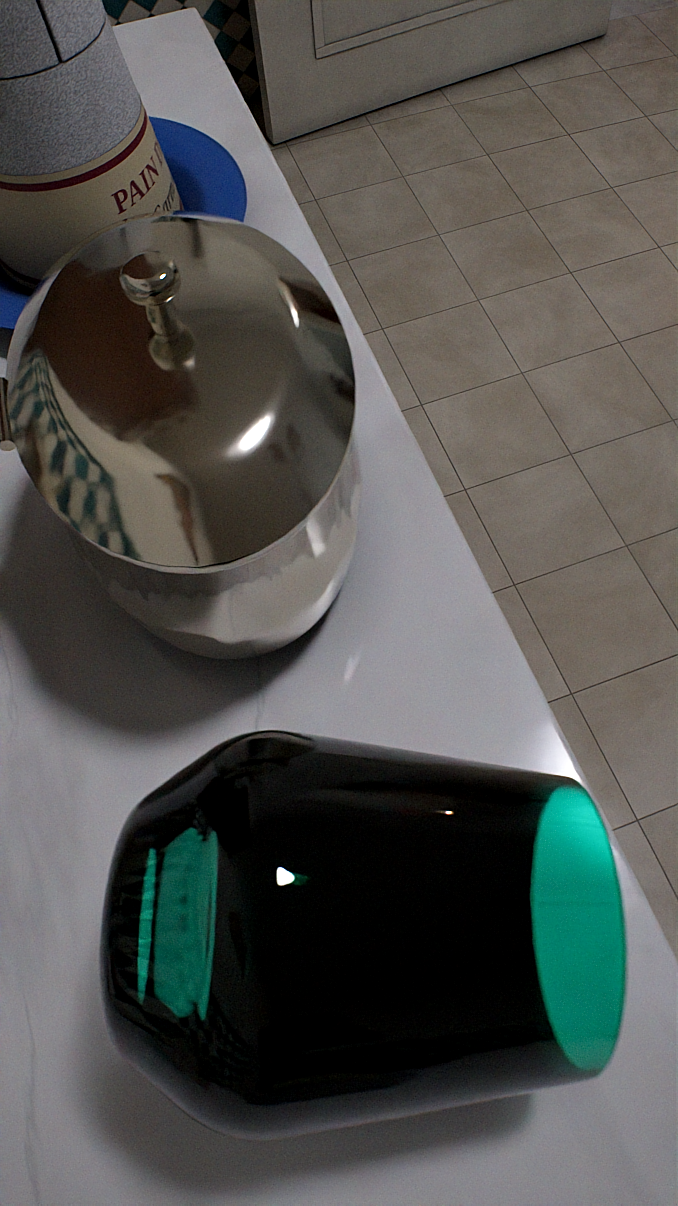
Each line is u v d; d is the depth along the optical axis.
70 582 0.402
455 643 0.382
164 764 0.359
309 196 1.828
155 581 0.303
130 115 0.431
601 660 1.307
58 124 0.403
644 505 1.437
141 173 0.450
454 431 1.522
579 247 1.733
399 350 1.615
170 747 0.363
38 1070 0.306
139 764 0.360
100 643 0.386
